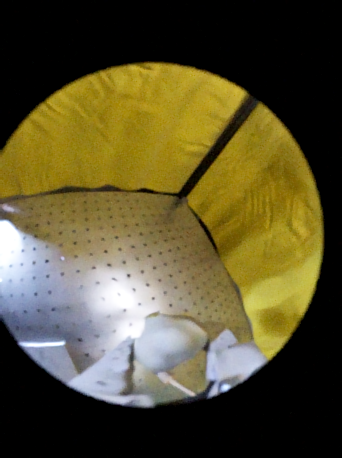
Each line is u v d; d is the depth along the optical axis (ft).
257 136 0.478
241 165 0.722
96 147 0.564
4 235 0.323
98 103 0.320
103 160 0.681
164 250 0.788
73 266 0.489
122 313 0.468
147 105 0.426
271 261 0.603
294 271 0.420
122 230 0.738
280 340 0.316
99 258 0.576
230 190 0.895
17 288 0.270
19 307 0.230
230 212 0.948
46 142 0.352
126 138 0.622
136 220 0.835
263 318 0.600
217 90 0.306
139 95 0.363
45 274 0.395
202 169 0.964
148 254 0.719
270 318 0.534
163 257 0.753
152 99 0.389
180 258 0.807
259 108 0.283
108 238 0.664
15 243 0.358
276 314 0.488
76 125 0.394
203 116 0.538
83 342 0.310
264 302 0.609
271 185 0.547
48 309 0.318
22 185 0.437
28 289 0.307
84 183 0.767
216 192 1.011
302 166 0.239
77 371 0.187
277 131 0.297
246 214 0.795
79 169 0.657
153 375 0.301
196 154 0.894
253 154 0.591
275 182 0.508
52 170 0.534
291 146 0.259
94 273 0.522
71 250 0.526
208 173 0.991
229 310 0.708
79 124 0.395
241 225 0.843
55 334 0.268
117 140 0.618
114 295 0.504
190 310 0.606
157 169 0.971
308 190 0.246
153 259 0.714
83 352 0.278
